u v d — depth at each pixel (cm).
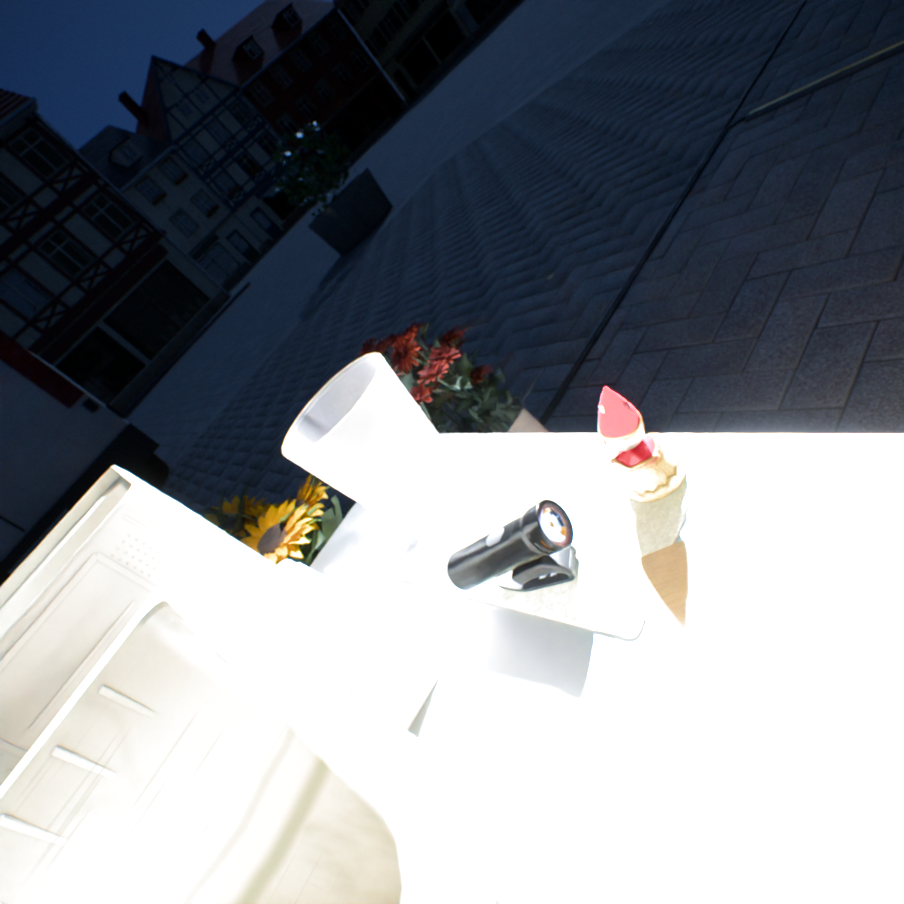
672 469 39.5
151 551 34.0
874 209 123.4
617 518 42.0
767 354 116.4
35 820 23.8
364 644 41.7
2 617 49.0
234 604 36.6
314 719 12.7
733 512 36.0
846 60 176.3
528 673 38.4
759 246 142.6
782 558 31.7
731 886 23.7
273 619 38.0
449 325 262.5
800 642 28.3
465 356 92.0
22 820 23.5
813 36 205.0
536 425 102.2
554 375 168.8
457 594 48.8
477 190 427.5
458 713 40.2
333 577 65.8
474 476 59.2
